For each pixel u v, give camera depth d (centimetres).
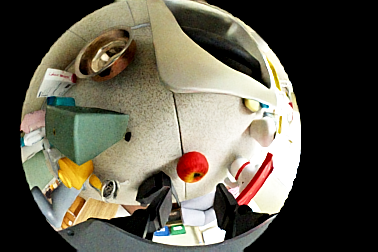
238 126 18.9
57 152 19.0
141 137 19.7
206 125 18.9
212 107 17.7
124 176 23.0
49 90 7.0
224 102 17.2
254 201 86.7
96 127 7.8
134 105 17.7
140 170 22.3
